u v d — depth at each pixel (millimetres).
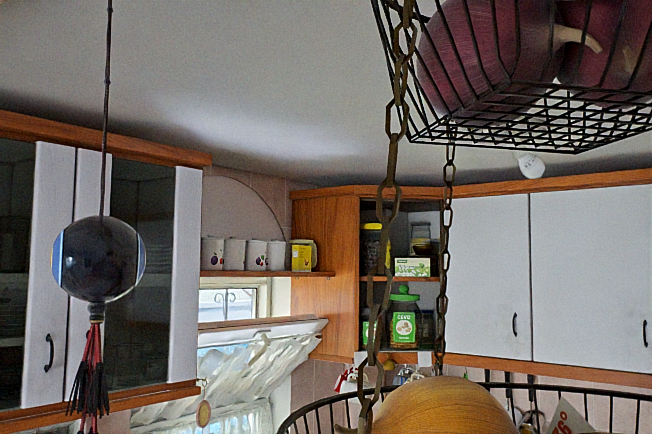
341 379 2382
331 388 2624
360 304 2672
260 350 2015
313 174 2335
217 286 2352
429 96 261
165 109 1416
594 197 1959
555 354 1998
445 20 220
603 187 1955
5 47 1036
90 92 1289
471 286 2204
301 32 951
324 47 1013
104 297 571
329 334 2294
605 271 1921
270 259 2148
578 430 330
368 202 2381
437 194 2289
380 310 171
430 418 266
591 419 2221
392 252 2650
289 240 2338
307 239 2401
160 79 1194
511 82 200
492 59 232
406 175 2336
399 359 2233
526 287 2076
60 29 954
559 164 2071
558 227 2023
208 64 1104
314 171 2265
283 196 2435
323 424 2569
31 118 1298
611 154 1892
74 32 965
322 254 2346
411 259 2297
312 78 1176
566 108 231
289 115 1456
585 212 1973
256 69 1127
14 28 954
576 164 2068
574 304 1972
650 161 2003
